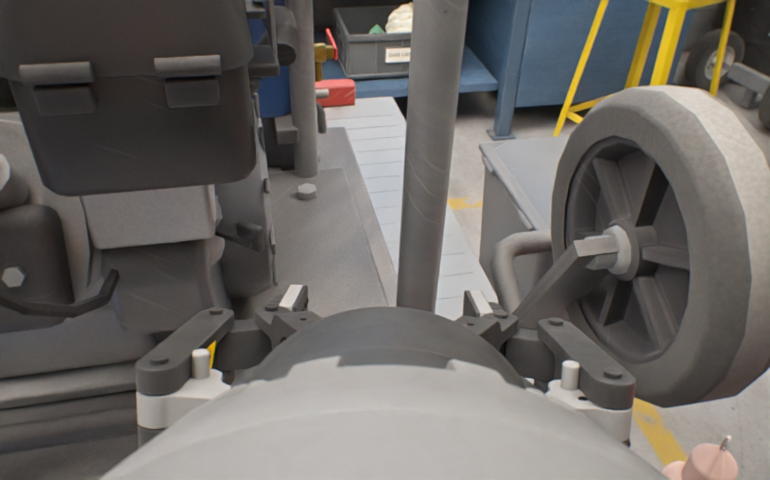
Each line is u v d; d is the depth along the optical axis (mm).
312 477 51
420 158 360
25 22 239
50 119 261
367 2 2779
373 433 58
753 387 1542
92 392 493
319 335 139
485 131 2520
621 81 2444
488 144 1340
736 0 2827
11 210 320
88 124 265
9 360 477
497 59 2522
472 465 53
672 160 263
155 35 250
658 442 1411
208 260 364
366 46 2297
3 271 317
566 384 190
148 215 336
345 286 606
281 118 733
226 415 70
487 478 51
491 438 59
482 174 2267
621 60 2390
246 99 280
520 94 2382
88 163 275
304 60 670
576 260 304
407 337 130
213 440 62
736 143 255
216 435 64
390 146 1078
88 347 486
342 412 63
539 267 1149
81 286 355
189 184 293
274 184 740
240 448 58
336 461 53
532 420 67
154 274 352
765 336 252
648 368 297
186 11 248
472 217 2059
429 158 359
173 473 57
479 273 827
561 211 364
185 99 261
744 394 1525
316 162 749
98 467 449
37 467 448
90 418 426
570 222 361
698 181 251
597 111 314
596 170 331
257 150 463
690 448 1402
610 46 2346
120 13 244
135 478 60
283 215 692
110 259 348
